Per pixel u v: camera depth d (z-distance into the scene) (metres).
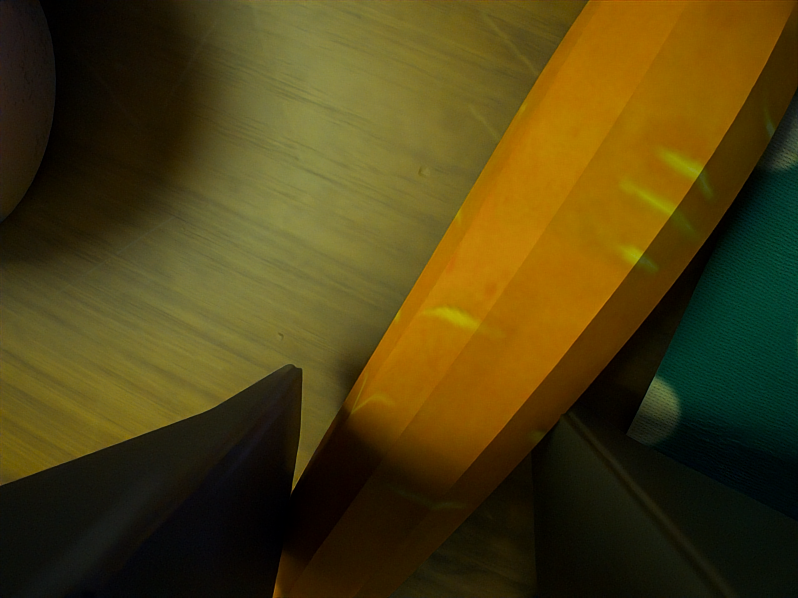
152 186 0.121
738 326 0.107
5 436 0.141
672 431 0.112
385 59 0.109
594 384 0.115
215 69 0.114
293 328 0.122
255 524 0.086
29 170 0.117
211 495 0.068
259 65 0.112
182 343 0.127
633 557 0.066
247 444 0.080
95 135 0.120
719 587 0.050
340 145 0.113
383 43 0.108
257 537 0.087
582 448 0.085
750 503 0.066
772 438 0.110
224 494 0.073
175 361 0.128
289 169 0.116
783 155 0.099
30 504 0.054
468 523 0.125
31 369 0.135
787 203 0.101
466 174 0.111
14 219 0.128
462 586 0.129
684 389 0.110
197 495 0.064
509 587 0.127
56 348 0.133
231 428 0.078
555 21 0.103
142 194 0.122
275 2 0.109
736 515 0.063
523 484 0.122
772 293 0.104
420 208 0.114
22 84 0.103
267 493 0.091
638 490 0.069
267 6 0.110
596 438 0.084
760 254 0.103
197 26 0.113
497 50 0.106
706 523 0.061
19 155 0.109
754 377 0.108
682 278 0.109
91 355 0.131
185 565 0.062
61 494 0.057
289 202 0.117
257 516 0.087
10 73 0.098
